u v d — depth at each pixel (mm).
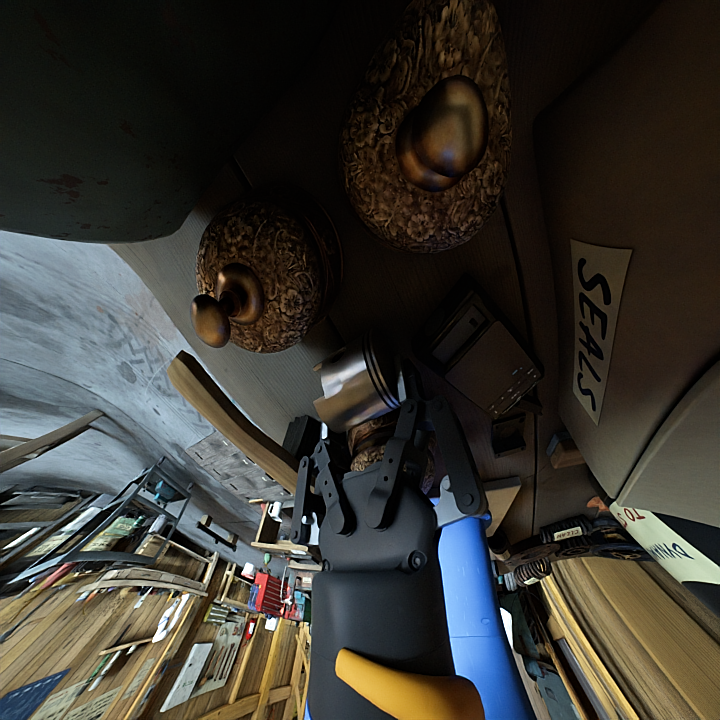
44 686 3048
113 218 88
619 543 361
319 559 1869
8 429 2004
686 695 506
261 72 79
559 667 2056
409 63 65
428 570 93
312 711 68
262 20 69
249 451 187
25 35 55
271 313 125
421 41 64
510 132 79
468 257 158
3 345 1371
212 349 215
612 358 112
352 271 170
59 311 1183
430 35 63
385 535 112
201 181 109
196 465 2097
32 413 1841
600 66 79
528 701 187
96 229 88
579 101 85
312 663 77
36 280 1083
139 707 3363
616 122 77
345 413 168
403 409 142
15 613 2991
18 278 1087
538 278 158
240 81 76
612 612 593
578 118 86
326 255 144
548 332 182
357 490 136
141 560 1647
